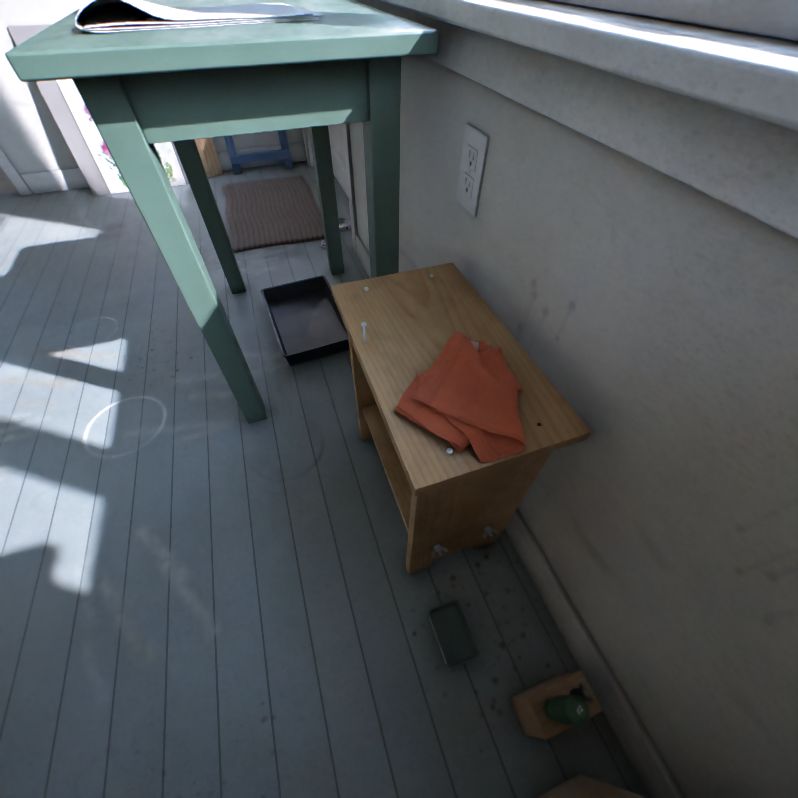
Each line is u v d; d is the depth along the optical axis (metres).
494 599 0.730
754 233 0.274
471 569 0.765
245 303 1.329
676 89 0.259
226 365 0.832
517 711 0.612
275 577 0.756
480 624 0.703
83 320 1.269
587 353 0.463
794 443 0.283
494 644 0.683
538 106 0.421
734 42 0.258
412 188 0.847
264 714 0.621
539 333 0.543
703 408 0.343
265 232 1.634
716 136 0.271
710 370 0.328
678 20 0.313
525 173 0.486
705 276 0.313
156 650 0.678
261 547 0.793
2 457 0.932
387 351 0.542
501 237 0.572
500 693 0.639
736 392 0.313
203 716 0.620
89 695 0.637
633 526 0.463
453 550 0.735
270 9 0.578
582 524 0.562
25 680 0.650
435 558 0.734
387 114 0.583
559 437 0.448
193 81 0.491
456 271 0.674
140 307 1.314
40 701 0.632
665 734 0.505
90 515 0.837
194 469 0.910
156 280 1.419
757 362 0.293
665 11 0.320
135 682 0.648
